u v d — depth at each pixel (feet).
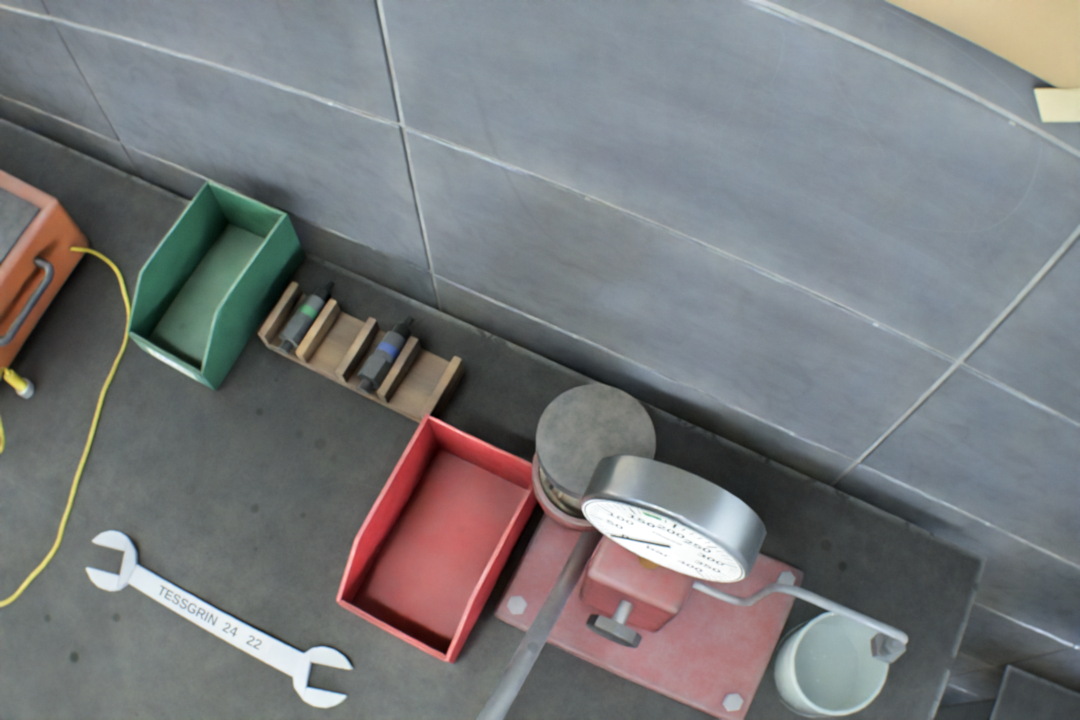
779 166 1.444
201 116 2.317
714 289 1.892
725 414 2.412
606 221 1.867
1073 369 1.447
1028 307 1.386
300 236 2.756
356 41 1.690
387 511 2.165
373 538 2.145
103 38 2.148
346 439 2.399
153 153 2.729
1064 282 1.277
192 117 2.349
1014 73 0.998
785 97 1.293
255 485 2.343
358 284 2.607
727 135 1.443
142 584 2.196
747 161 1.476
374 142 2.024
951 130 1.159
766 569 2.178
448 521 2.283
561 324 2.417
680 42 1.302
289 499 2.326
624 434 1.810
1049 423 1.637
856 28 1.096
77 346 2.534
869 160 1.314
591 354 2.494
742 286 1.827
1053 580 2.264
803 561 2.235
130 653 2.131
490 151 1.838
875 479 2.299
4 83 2.821
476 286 2.463
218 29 1.866
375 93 1.835
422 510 2.296
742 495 2.318
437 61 1.637
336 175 2.265
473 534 2.268
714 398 2.366
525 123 1.692
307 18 1.687
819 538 2.260
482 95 1.673
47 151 2.896
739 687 2.049
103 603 2.189
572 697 2.099
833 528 2.271
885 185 1.343
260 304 2.510
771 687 2.093
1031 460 1.796
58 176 2.838
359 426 2.415
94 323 2.568
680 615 2.133
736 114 1.386
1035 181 1.139
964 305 1.487
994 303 1.433
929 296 1.524
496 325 2.635
